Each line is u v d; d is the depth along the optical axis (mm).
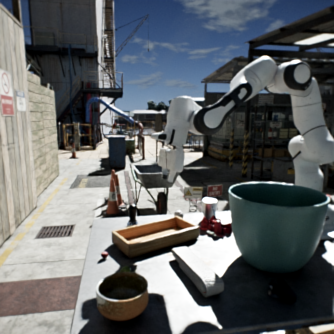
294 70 1049
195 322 678
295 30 4561
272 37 5220
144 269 914
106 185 5718
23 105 3773
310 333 1393
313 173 1217
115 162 7448
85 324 670
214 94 9721
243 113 8789
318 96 1145
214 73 8880
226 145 8773
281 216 796
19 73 3661
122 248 1021
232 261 967
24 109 3810
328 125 9157
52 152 5916
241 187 1050
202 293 782
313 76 9317
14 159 3387
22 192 3640
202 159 9345
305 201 1000
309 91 1135
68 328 1840
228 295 782
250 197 1073
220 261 967
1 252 2873
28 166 3924
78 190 5322
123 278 759
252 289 809
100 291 715
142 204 4476
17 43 3618
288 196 1047
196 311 717
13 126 3386
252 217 840
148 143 15096
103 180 6172
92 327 661
